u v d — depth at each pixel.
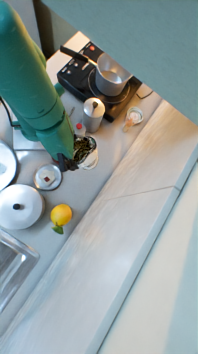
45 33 1.480
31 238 0.604
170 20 0.097
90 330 0.112
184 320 0.071
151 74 0.131
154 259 0.114
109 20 0.116
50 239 0.618
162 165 0.196
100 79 0.643
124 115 0.782
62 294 0.225
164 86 0.133
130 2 0.100
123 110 0.786
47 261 0.603
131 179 0.299
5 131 0.649
